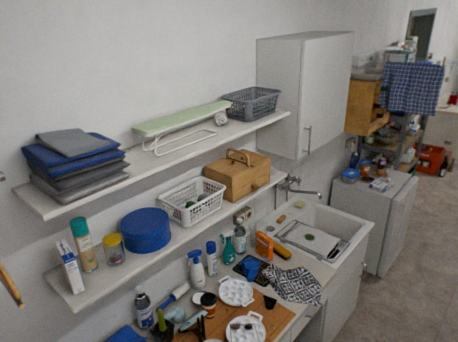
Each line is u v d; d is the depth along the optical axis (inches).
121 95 51.21
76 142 41.62
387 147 126.84
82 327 57.52
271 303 66.43
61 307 53.42
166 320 62.17
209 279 75.45
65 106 45.51
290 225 94.08
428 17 164.54
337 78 77.51
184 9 55.47
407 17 136.05
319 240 85.36
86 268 48.61
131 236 51.23
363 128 106.89
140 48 51.45
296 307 67.39
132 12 48.96
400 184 114.62
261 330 61.52
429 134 196.76
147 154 51.44
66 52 43.77
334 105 80.19
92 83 47.40
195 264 70.65
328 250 81.91
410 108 102.23
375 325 104.03
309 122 73.17
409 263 127.87
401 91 102.44
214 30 61.52
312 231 88.93
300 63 65.58
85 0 43.78
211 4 59.38
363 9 104.47
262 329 61.71
